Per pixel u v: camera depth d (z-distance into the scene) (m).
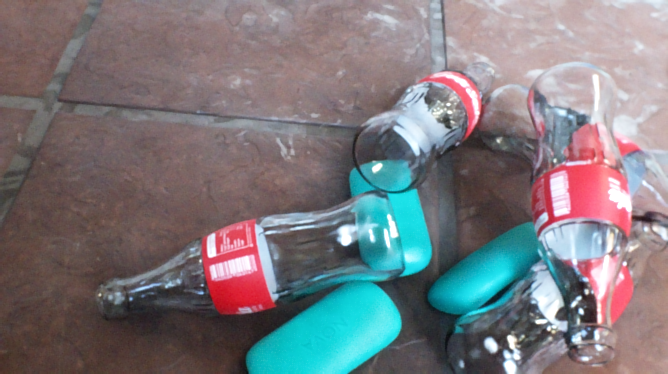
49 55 0.588
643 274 0.477
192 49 0.603
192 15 0.634
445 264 0.475
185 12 0.637
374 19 0.646
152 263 0.459
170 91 0.567
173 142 0.531
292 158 0.527
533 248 0.439
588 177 0.389
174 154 0.523
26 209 0.482
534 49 0.632
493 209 0.507
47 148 0.520
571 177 0.391
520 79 0.603
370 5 0.660
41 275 0.449
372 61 0.607
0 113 0.541
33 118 0.542
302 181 0.513
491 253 0.441
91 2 0.643
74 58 0.591
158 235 0.474
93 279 0.449
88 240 0.468
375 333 0.413
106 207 0.487
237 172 0.515
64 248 0.463
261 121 0.555
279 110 0.560
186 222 0.483
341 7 0.655
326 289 0.454
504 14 0.664
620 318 0.453
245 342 0.426
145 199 0.494
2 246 0.461
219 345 0.424
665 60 0.632
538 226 0.400
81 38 0.609
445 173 0.530
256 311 0.421
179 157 0.522
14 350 0.414
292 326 0.412
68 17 0.623
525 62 0.619
